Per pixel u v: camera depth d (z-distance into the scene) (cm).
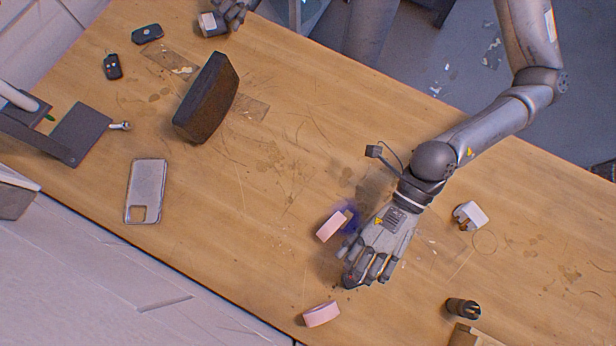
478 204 72.6
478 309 58.7
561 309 66.9
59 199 69.5
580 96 186.4
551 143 177.2
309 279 66.7
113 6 84.0
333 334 64.0
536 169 75.5
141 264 57.3
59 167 71.4
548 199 73.5
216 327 45.6
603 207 73.5
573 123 181.2
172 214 69.4
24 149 72.3
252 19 84.5
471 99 183.2
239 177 72.3
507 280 68.1
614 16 203.9
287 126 76.2
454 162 50.5
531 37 58.0
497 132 55.2
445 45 192.9
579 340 65.3
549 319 66.2
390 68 187.0
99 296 34.4
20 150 72.2
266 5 159.6
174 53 80.7
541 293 67.6
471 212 66.9
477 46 193.6
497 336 65.0
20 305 24.9
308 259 67.8
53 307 27.2
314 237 69.2
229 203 70.6
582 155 175.9
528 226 71.6
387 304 65.9
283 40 83.0
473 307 58.8
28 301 26.0
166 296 47.0
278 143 74.9
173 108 76.5
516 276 68.4
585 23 201.5
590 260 70.0
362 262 53.7
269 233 69.1
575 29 199.9
